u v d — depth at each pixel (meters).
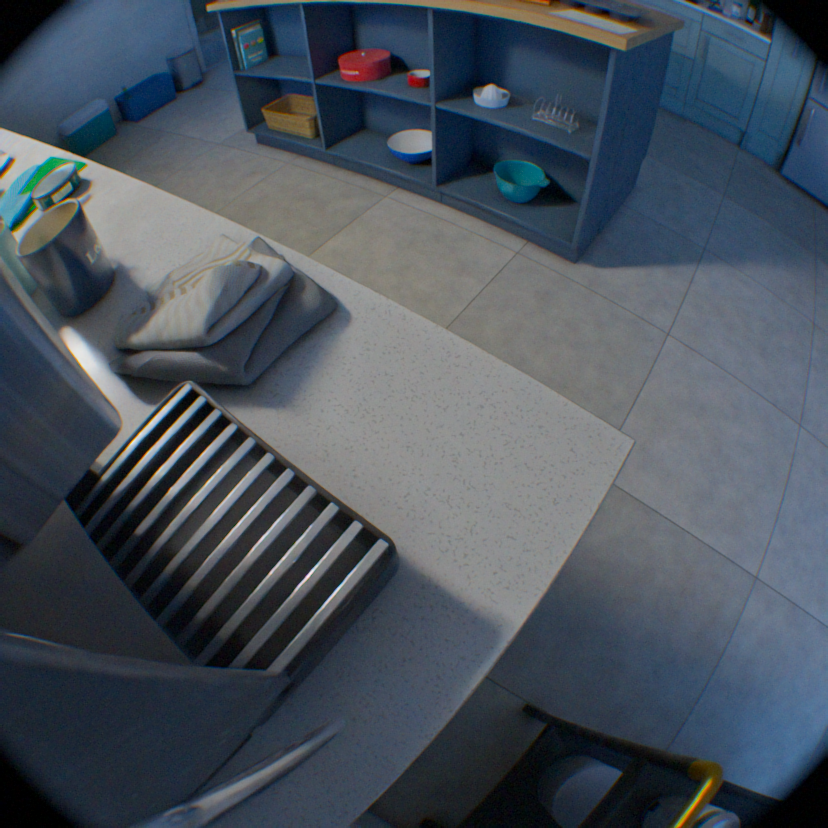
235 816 0.195
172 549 0.273
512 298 1.570
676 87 2.211
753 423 1.304
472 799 0.854
